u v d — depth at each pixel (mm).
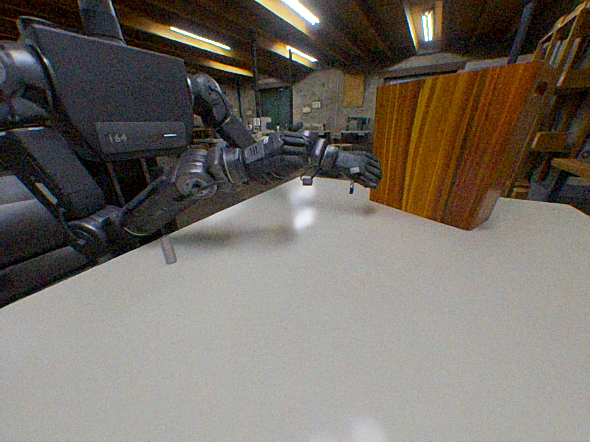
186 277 357
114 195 636
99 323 276
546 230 485
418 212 568
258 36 4799
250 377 214
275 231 504
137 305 303
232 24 4187
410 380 209
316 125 7395
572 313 278
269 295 316
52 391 206
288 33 4744
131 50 457
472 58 5231
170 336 258
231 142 727
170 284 342
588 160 1102
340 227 517
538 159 2957
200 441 172
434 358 228
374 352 235
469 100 422
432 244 439
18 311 297
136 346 247
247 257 407
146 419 185
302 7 3553
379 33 4511
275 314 285
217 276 358
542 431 173
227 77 8415
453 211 499
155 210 404
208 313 288
